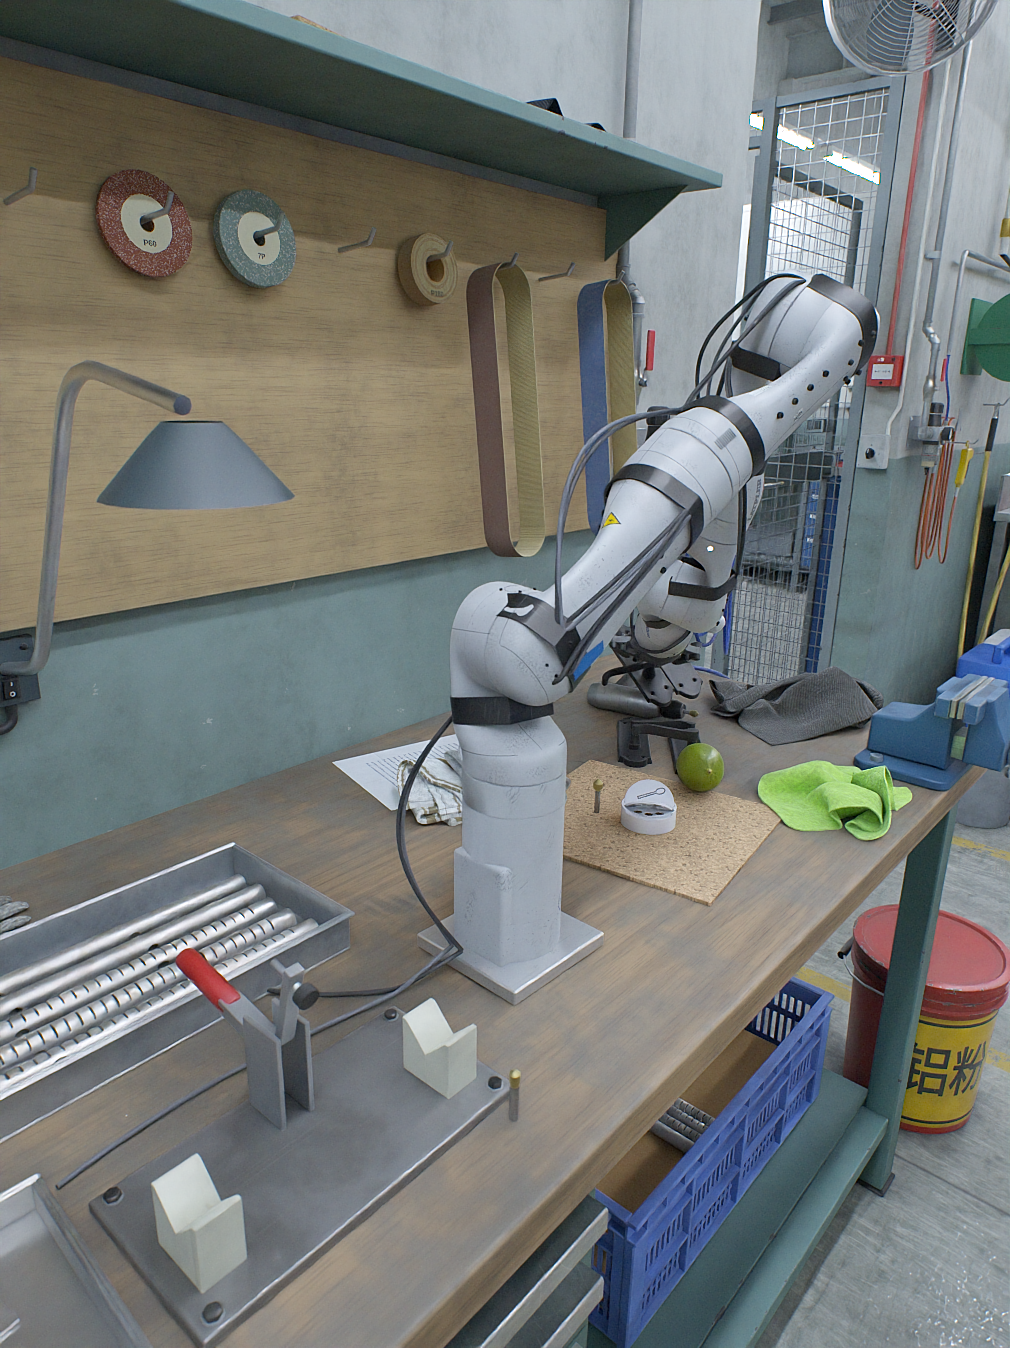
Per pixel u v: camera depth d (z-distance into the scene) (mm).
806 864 1021
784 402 802
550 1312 713
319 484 1175
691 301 1769
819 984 2164
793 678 1501
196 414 1027
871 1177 1608
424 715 1446
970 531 3607
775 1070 1387
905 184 2618
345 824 1095
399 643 1371
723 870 996
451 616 1444
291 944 794
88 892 942
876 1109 1572
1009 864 2727
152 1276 530
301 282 1093
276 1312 521
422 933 855
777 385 803
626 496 762
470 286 1280
